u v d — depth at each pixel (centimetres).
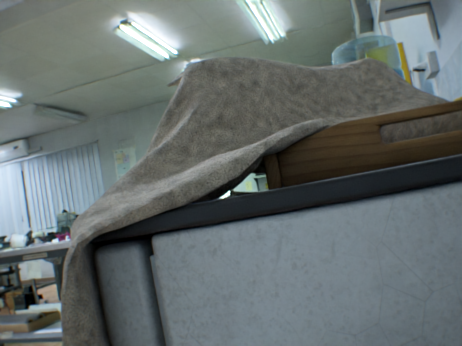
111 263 33.4
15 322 310.6
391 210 28.6
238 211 30.8
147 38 480.6
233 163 32.4
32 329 309.7
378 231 28.8
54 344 354.0
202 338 31.5
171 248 32.2
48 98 648.7
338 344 29.2
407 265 28.3
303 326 29.8
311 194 29.7
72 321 29.9
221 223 31.8
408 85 48.8
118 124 821.4
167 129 42.2
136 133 812.1
